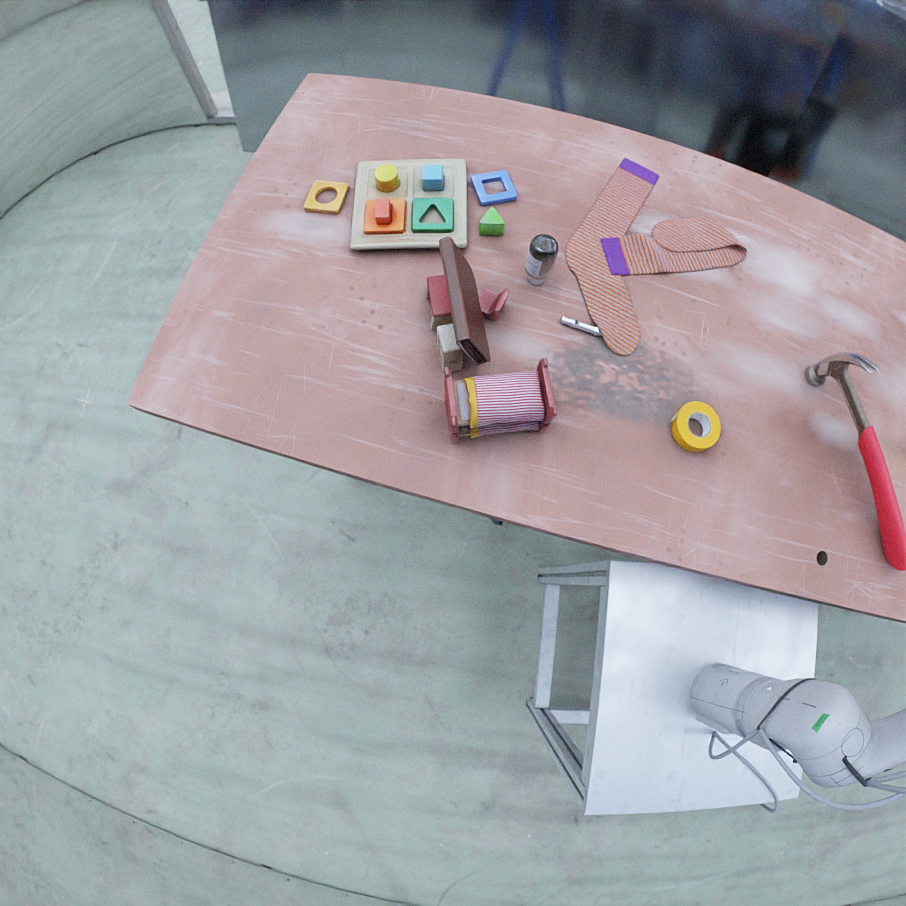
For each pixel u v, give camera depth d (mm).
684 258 738
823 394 684
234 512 1511
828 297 726
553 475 662
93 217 1820
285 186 786
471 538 1483
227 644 1414
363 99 836
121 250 1766
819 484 651
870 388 686
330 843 1264
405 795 1303
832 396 683
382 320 719
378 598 1445
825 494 647
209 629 1425
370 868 1243
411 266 740
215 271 748
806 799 1242
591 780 689
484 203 759
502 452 671
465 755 1331
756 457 663
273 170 797
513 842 1260
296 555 1478
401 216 739
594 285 723
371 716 1363
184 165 1865
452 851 1256
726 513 645
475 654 1403
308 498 1518
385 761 1329
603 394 687
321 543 1485
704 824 1247
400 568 1465
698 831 1242
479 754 1331
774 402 682
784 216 766
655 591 758
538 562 1463
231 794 1299
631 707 715
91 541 1491
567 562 1461
